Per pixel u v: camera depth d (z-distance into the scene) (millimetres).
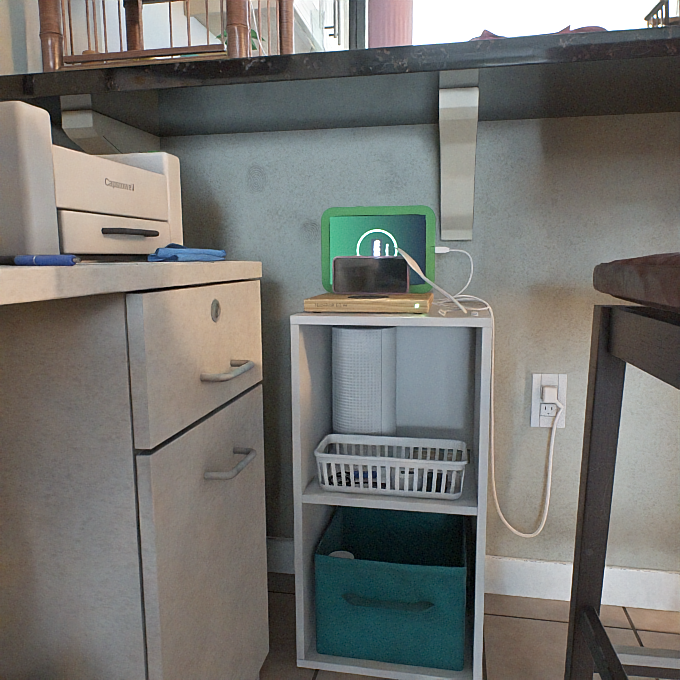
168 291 649
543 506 1307
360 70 908
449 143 1081
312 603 1158
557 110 1134
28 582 668
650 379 1228
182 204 1370
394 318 982
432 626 1062
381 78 924
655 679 1073
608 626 1229
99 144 1158
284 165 1312
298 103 1070
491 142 1224
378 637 1086
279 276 1349
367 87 972
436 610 1057
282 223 1331
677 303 483
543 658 1130
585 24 4461
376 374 1173
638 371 1231
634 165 1179
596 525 758
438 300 1171
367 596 1078
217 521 797
